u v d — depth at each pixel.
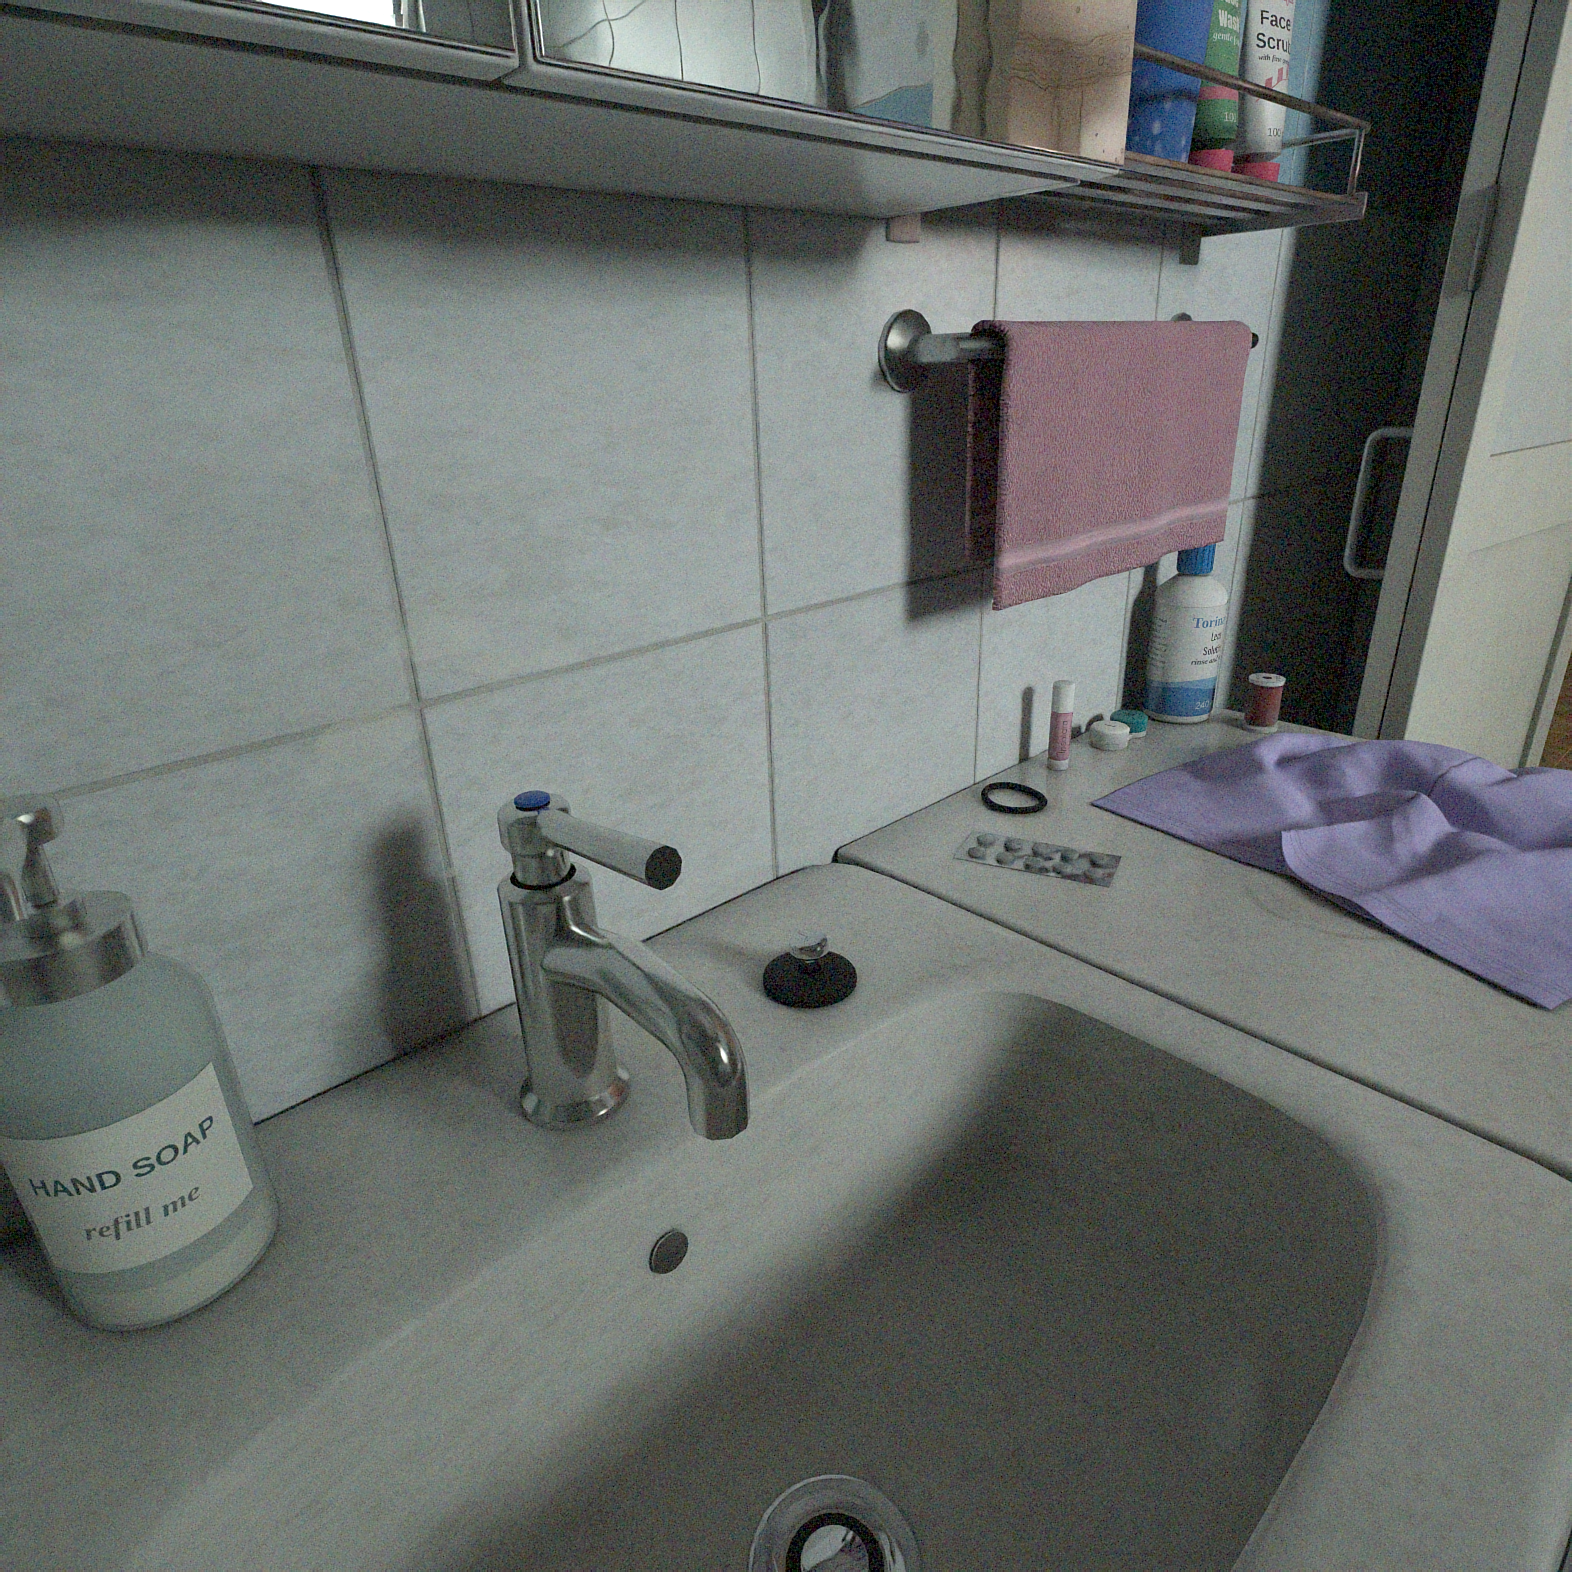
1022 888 0.578
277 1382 0.308
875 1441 0.416
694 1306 0.421
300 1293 0.338
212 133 0.292
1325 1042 0.440
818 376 0.522
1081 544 0.622
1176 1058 0.441
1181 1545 0.369
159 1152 0.308
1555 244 0.783
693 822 0.547
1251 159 0.645
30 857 0.289
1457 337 0.766
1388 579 0.849
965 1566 0.371
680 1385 0.419
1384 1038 0.441
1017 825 0.656
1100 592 0.778
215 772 0.372
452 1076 0.441
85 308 0.310
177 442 0.336
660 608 0.492
